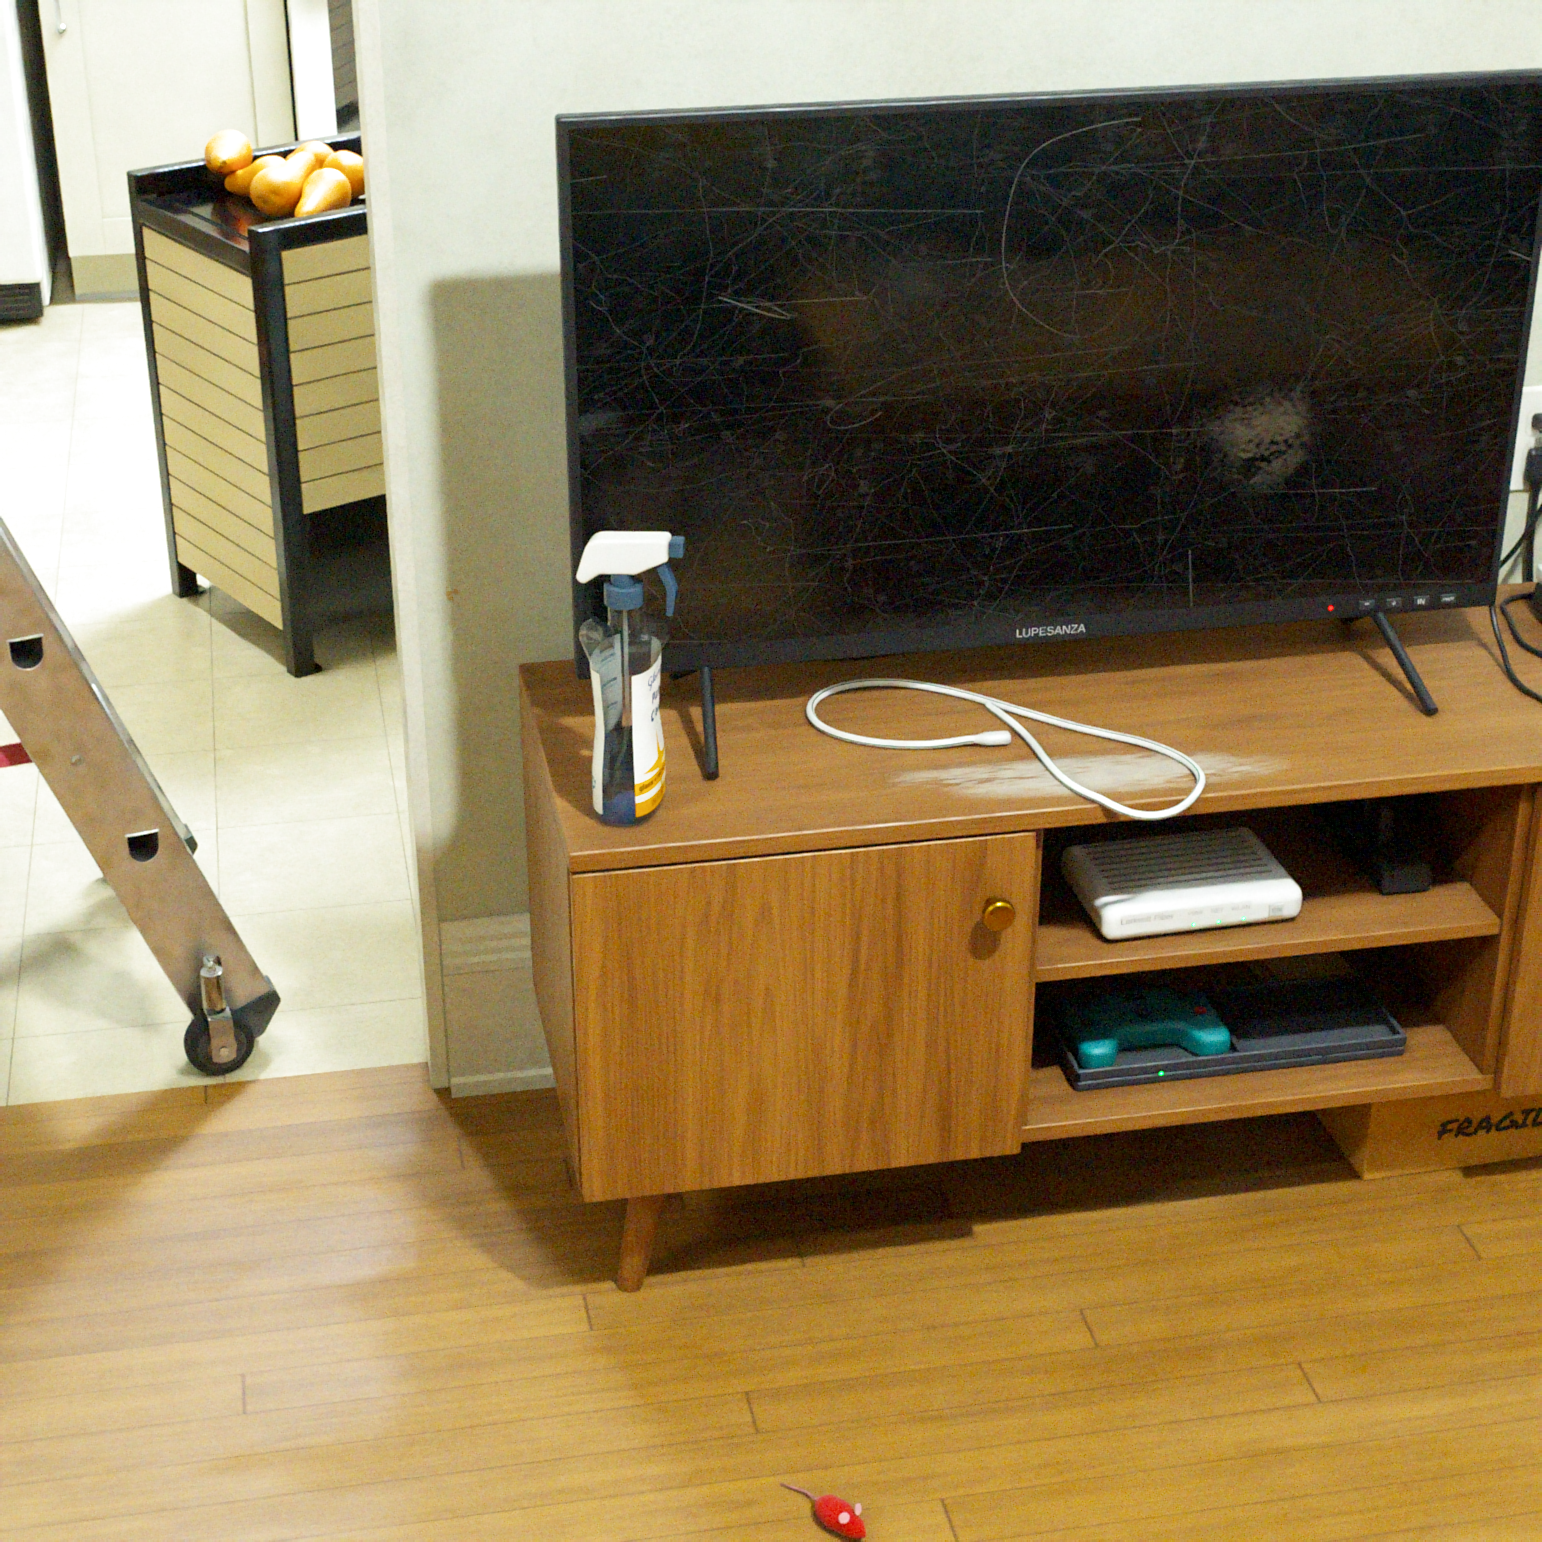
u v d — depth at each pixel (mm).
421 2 2451
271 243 3621
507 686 2770
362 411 3805
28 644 2791
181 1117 2920
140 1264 2693
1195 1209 2772
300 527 3810
